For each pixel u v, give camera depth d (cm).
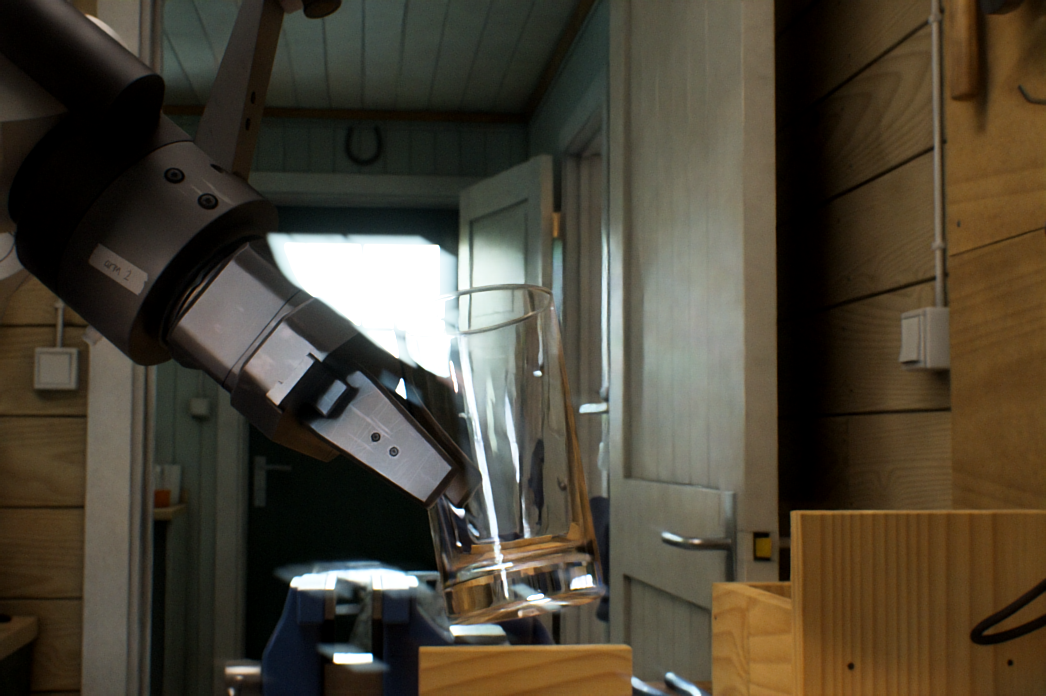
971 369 152.7
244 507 580.1
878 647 91.7
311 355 58.3
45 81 62.7
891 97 185.6
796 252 225.4
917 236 176.4
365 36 476.1
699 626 201.9
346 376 59.9
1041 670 93.2
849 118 201.5
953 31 149.4
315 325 58.6
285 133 580.9
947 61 159.9
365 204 592.8
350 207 595.1
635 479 239.5
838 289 205.4
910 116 179.1
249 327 60.2
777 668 101.5
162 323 62.9
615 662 117.0
